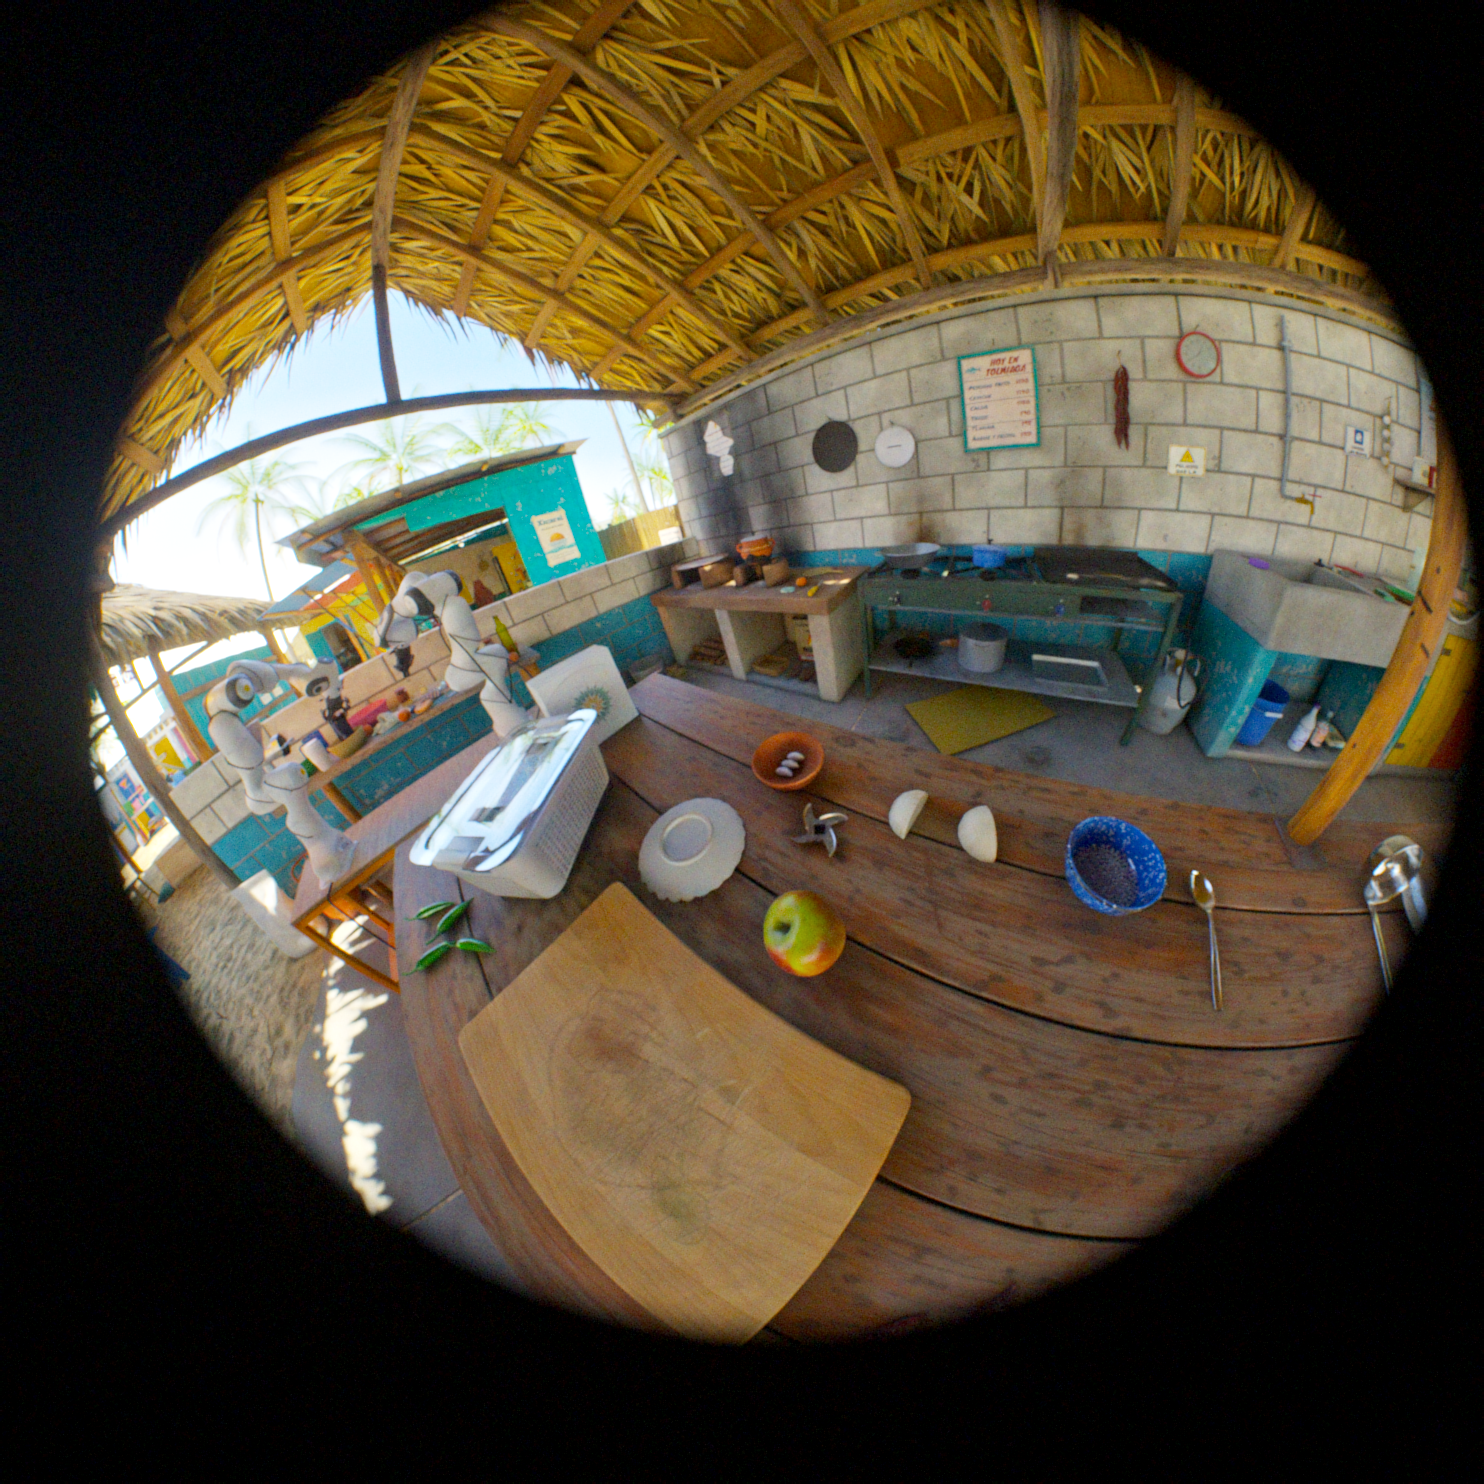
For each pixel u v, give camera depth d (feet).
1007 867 0.865
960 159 1.880
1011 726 4.670
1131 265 2.058
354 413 2.730
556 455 10.236
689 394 8.649
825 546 7.421
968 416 4.519
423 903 0.902
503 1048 0.448
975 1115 0.312
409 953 0.673
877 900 0.892
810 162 2.389
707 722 1.987
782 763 1.499
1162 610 3.896
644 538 12.750
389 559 9.649
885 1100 0.375
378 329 2.485
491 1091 0.324
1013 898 0.771
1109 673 4.105
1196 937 0.406
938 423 4.877
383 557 8.453
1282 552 2.167
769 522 7.987
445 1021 0.491
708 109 1.471
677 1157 0.280
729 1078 0.459
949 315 3.795
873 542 6.698
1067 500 4.246
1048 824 0.944
